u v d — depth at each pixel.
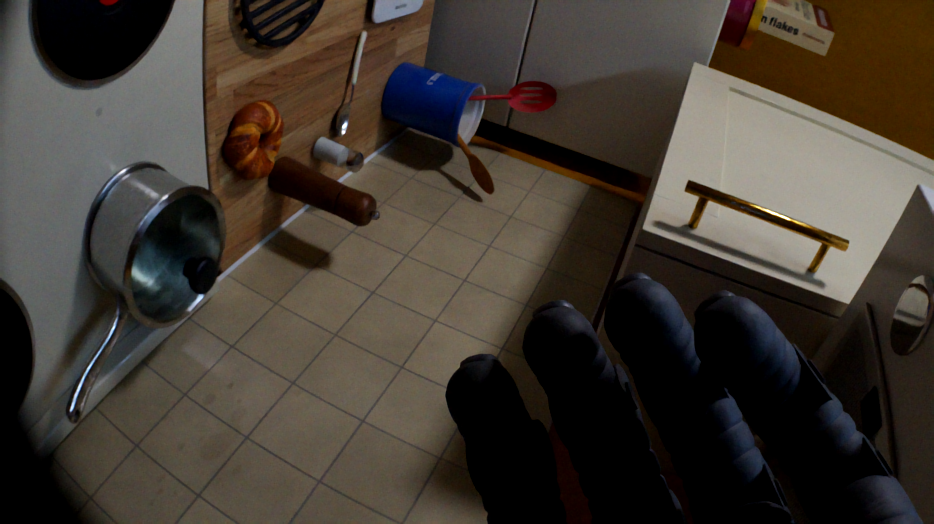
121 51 0.451
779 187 0.695
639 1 1.061
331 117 0.926
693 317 0.556
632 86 1.139
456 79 1.085
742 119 0.867
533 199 1.120
